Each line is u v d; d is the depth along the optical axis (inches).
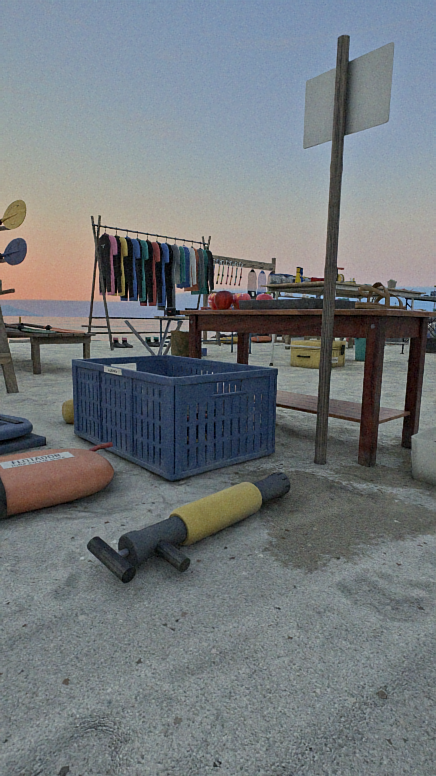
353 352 242.84
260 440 56.31
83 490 39.84
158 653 22.46
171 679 20.86
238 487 37.32
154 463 47.65
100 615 25.25
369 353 50.00
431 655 22.64
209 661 21.99
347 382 123.16
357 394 103.16
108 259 233.26
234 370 58.72
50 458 42.08
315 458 52.48
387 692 20.33
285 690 20.35
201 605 26.27
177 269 265.04
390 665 21.93
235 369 58.53
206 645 23.06
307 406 60.88
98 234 231.11
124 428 51.80
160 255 253.51
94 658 22.07
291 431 67.77
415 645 23.32
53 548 32.46
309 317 55.89
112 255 232.02
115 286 243.43
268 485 39.68
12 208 129.59
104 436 55.92
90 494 40.90
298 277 150.60
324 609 26.09
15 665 21.55
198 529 32.36
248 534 34.98
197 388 45.97
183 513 32.50
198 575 29.33
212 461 48.74
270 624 24.73
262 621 24.96
